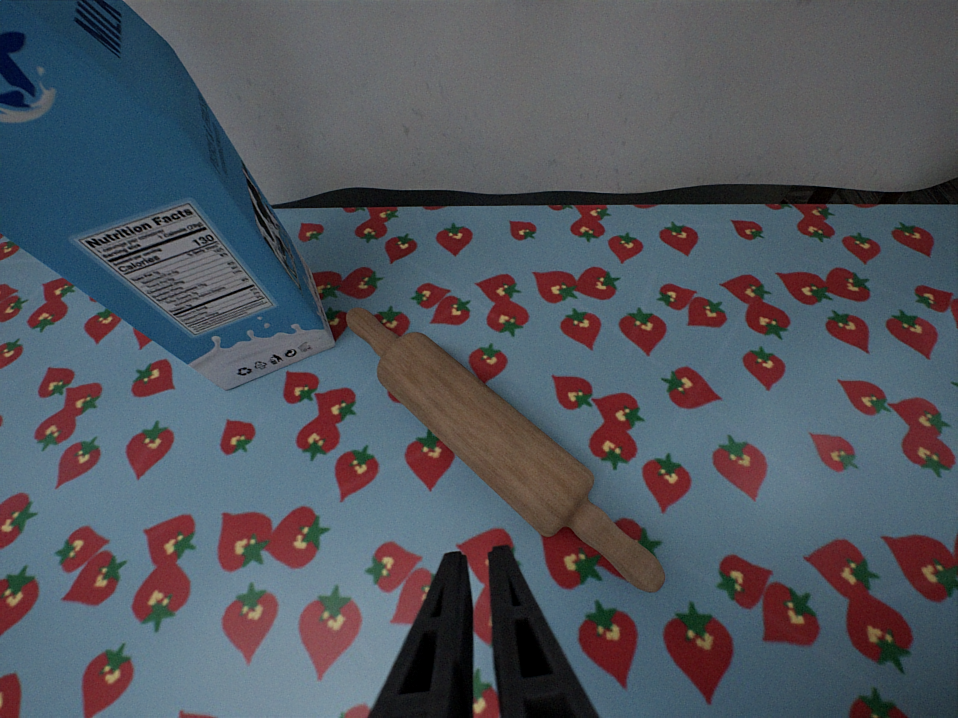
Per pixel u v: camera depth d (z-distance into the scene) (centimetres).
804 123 30.7
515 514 22.8
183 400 27.5
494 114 30.2
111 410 27.3
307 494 23.9
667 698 18.5
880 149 31.6
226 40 26.5
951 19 24.4
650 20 24.7
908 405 24.9
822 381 25.9
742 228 33.0
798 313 28.6
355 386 27.4
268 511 23.5
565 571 21.3
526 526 22.5
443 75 28.5
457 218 35.1
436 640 6.6
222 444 25.7
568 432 25.1
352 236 34.6
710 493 22.9
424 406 22.6
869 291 29.3
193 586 21.7
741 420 24.9
